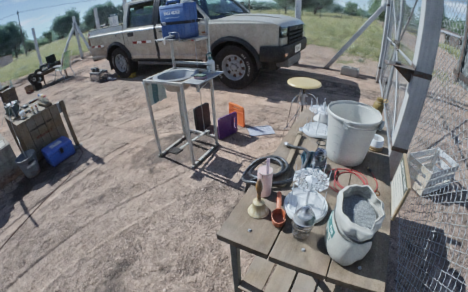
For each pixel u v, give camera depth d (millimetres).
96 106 3863
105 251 1502
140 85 4641
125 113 3473
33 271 1283
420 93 1486
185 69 2153
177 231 1666
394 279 1223
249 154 2429
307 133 1336
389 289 1175
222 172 2208
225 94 3867
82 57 9625
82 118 3473
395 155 1857
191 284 1326
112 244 1556
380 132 1360
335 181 1007
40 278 1248
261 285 1103
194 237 1622
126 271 1383
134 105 3720
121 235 1627
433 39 1225
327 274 665
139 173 2236
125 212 1818
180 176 2180
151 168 2296
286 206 894
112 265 1413
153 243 1577
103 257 1460
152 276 1364
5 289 1097
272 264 1200
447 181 1790
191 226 1704
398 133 1747
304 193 936
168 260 1466
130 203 1902
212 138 2717
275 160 1121
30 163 2131
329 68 5277
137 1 4079
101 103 3964
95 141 2806
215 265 1436
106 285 1285
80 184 2114
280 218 861
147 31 4182
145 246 1554
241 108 2769
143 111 3481
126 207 1864
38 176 2233
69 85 5497
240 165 2285
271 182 926
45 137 2454
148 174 2220
